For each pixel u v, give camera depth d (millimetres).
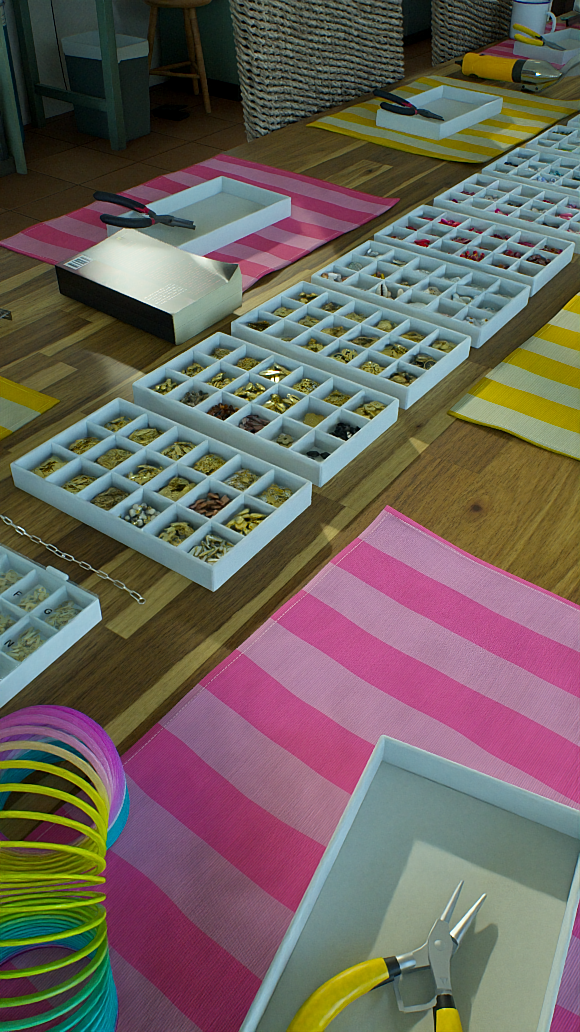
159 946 443
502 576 653
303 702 561
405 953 438
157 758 527
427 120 1513
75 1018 372
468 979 429
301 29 1498
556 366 887
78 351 899
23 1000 356
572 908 436
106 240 1007
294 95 1533
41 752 512
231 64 4154
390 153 1392
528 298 1009
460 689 571
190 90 4380
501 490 735
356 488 733
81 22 3955
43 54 3858
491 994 424
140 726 546
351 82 1664
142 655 590
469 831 490
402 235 1112
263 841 488
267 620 613
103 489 710
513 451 778
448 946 432
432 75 1755
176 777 517
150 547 654
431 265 1038
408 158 1375
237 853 482
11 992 424
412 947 441
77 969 433
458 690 570
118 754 483
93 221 1153
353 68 1657
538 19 1972
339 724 549
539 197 1207
